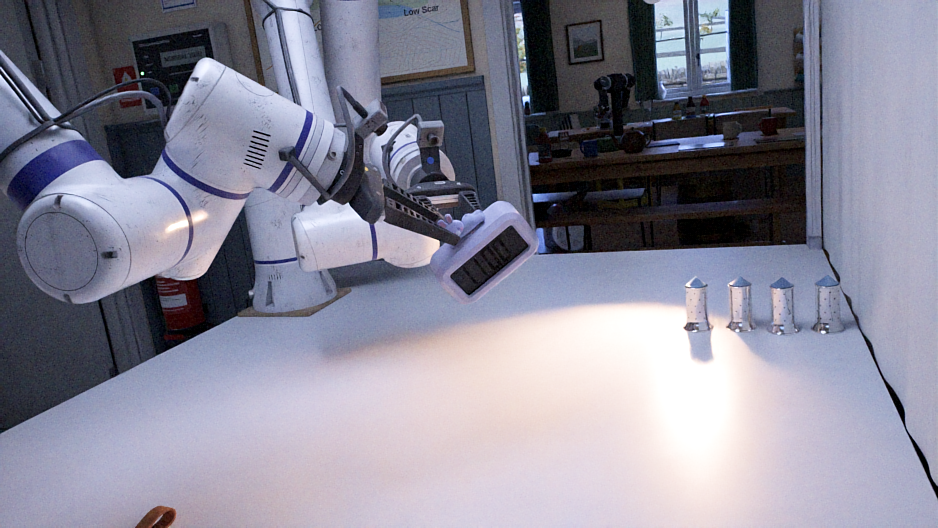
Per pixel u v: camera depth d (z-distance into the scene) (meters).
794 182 7.068
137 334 2.835
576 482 0.805
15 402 3.104
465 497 0.803
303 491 0.859
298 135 0.757
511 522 0.745
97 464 1.000
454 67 2.318
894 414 0.868
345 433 1.001
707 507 0.729
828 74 1.463
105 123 2.744
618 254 1.842
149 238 0.662
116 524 0.836
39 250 0.624
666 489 0.770
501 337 1.319
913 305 0.781
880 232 0.966
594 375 1.095
